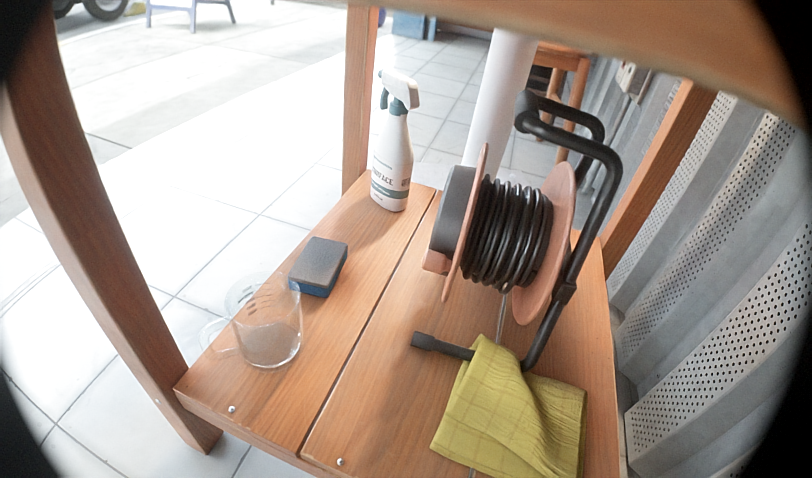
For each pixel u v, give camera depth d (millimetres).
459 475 365
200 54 2087
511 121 907
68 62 1866
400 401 423
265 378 424
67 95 211
